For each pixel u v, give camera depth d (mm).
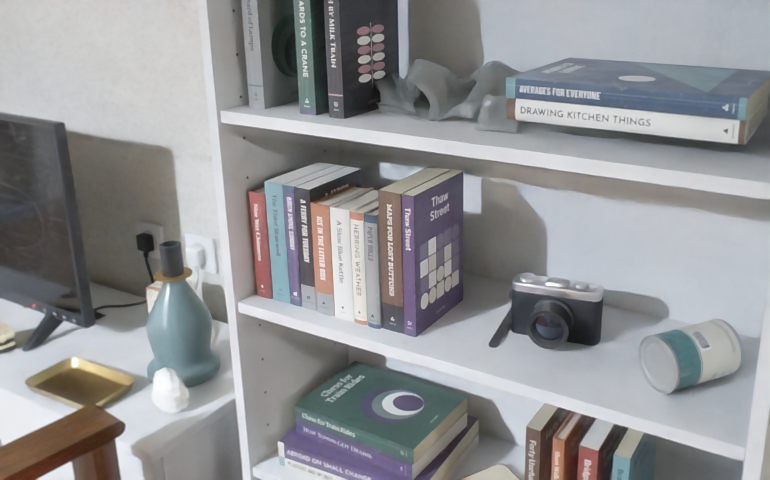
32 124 1474
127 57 1650
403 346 1072
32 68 1826
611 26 1083
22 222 1579
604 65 1015
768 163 836
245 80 1155
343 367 1497
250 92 1131
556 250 1219
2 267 1664
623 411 920
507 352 1055
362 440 1226
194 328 1425
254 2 1083
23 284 1640
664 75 933
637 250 1151
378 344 1083
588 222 1179
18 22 1806
